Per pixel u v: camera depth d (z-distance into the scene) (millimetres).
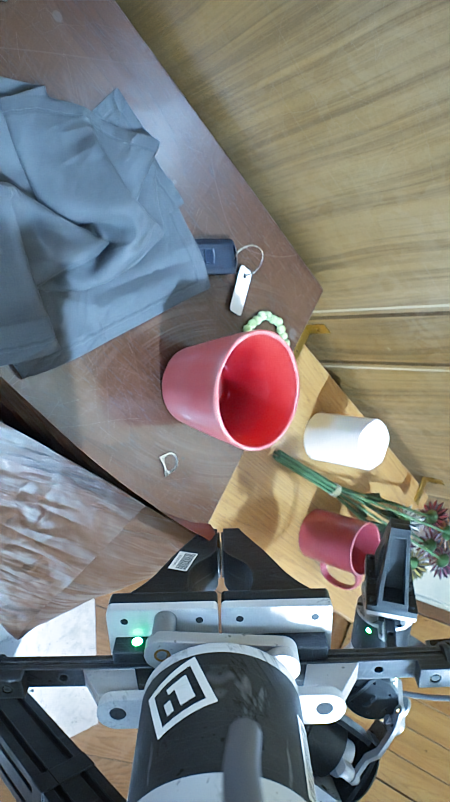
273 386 530
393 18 388
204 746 149
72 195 415
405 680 2157
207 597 213
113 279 478
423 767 1959
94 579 374
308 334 825
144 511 287
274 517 811
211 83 510
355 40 414
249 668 176
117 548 331
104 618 1547
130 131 469
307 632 211
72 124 429
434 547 988
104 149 457
